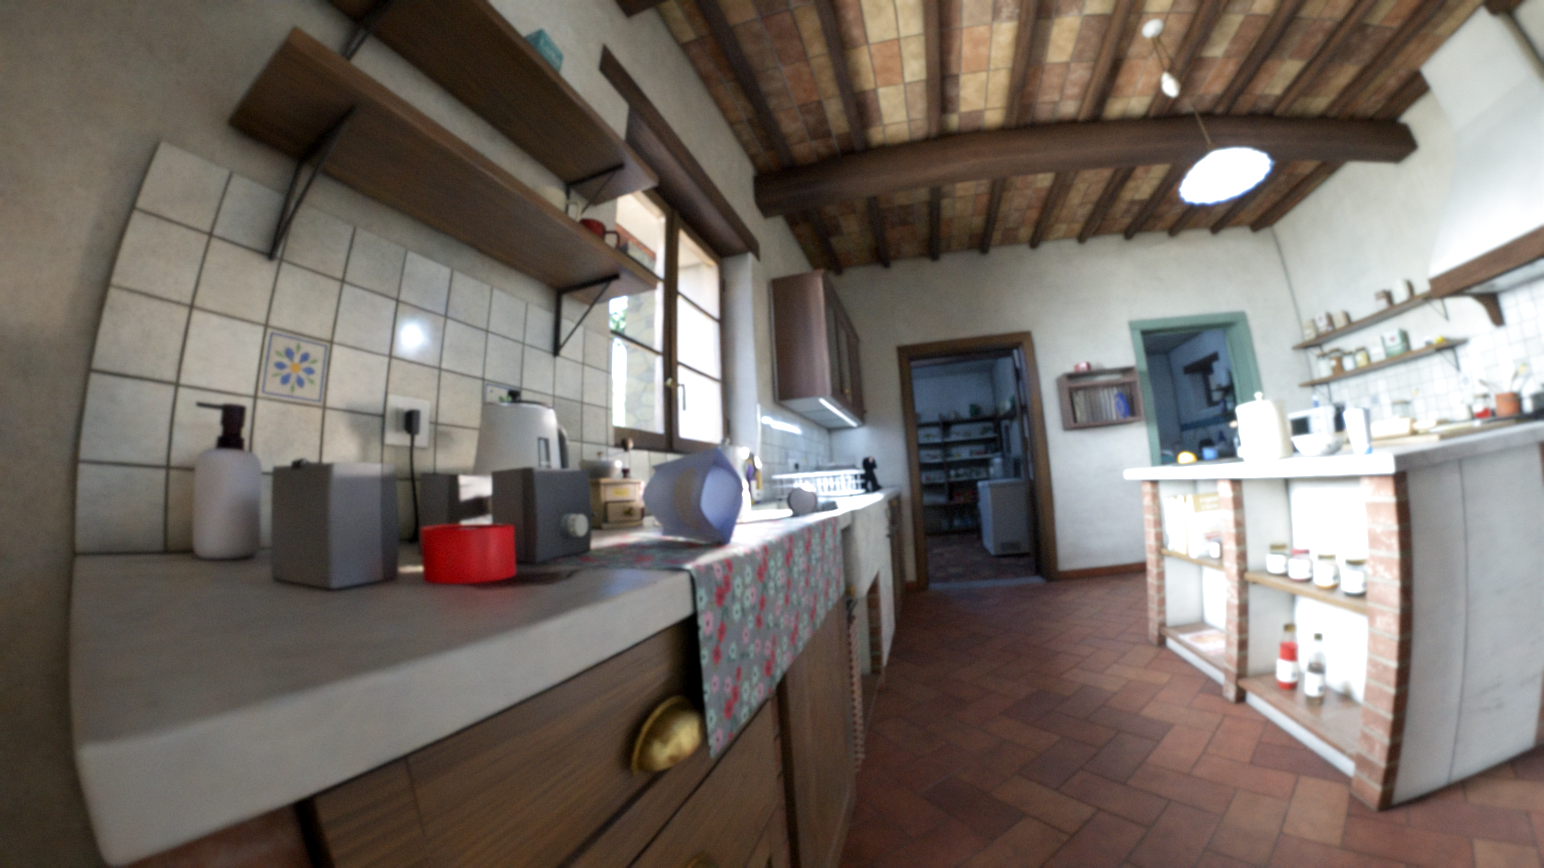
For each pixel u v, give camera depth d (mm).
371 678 130
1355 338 2402
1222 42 1543
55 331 192
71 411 210
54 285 187
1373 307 2182
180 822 54
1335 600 817
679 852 314
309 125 408
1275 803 698
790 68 1995
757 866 447
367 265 588
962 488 7518
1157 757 1054
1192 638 1617
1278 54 1503
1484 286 1143
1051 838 856
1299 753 823
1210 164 1496
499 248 821
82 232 209
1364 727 623
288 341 467
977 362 7044
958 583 3835
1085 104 2095
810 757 714
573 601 272
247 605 182
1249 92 1806
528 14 915
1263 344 3116
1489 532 518
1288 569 1109
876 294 4173
